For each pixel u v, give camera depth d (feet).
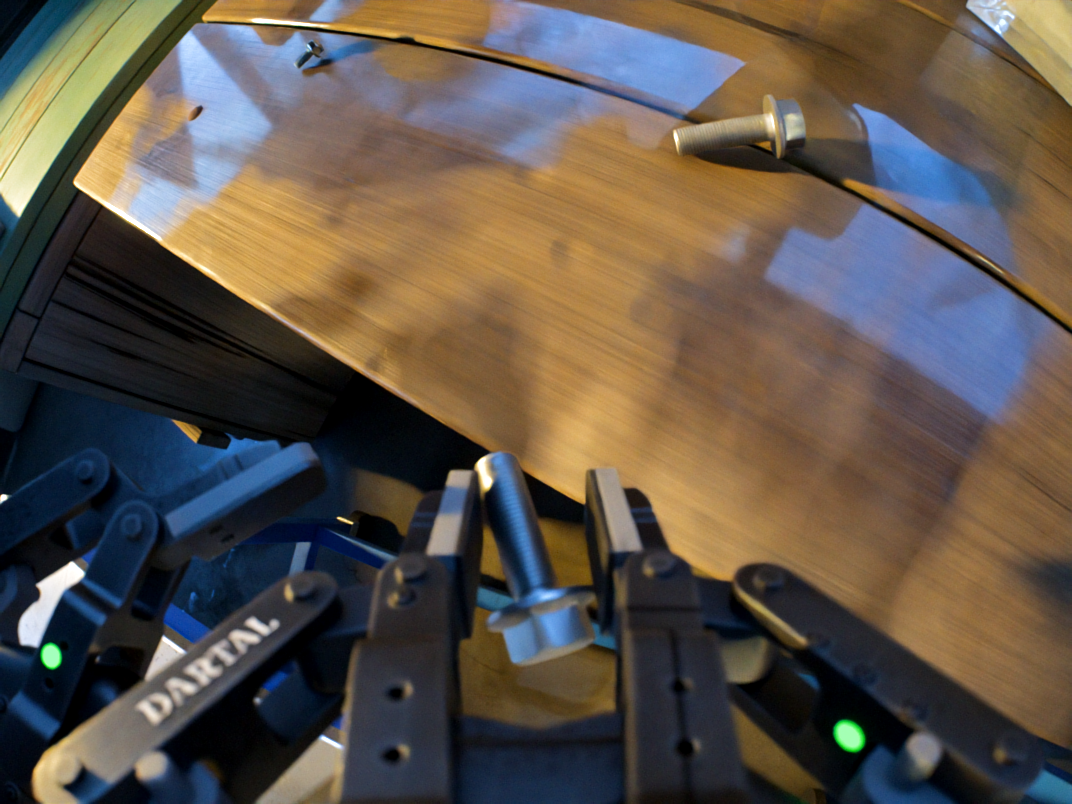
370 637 0.229
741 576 0.271
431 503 0.383
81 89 1.119
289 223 0.725
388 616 0.244
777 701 0.252
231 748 0.187
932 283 0.562
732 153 0.641
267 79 0.830
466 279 0.654
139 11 1.179
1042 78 0.599
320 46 0.790
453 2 0.796
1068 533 0.461
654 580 0.272
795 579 0.264
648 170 0.652
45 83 1.241
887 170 0.604
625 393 0.592
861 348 0.561
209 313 1.939
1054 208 0.550
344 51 0.808
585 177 0.663
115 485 0.312
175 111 0.871
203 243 0.752
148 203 0.811
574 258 0.638
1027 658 0.438
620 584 0.294
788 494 0.540
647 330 0.605
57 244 1.179
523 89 0.715
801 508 0.534
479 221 0.671
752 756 2.530
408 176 0.707
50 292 1.224
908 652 0.200
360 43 0.806
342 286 0.682
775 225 0.610
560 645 0.339
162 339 1.764
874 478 0.527
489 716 2.813
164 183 0.814
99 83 1.092
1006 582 0.468
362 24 0.822
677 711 0.172
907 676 0.186
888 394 0.544
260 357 2.427
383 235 0.690
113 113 1.150
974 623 0.466
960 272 0.558
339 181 0.728
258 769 0.201
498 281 0.647
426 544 0.333
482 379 0.621
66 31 1.356
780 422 0.558
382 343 0.652
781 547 0.529
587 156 0.670
